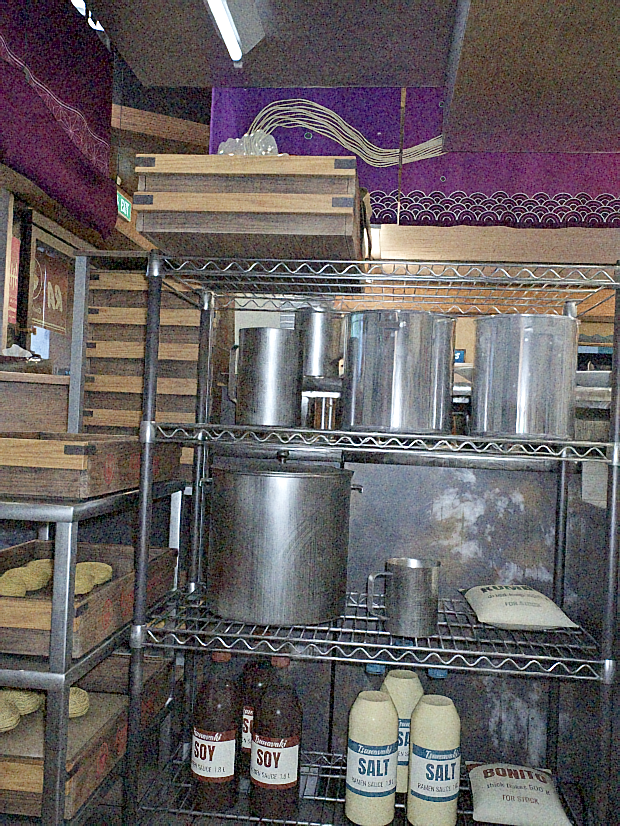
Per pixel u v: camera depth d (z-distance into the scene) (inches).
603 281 58.27
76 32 87.40
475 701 73.80
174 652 74.21
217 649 56.60
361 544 75.16
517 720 73.37
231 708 60.85
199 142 133.40
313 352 75.52
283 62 92.45
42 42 80.10
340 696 75.12
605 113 83.43
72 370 80.89
